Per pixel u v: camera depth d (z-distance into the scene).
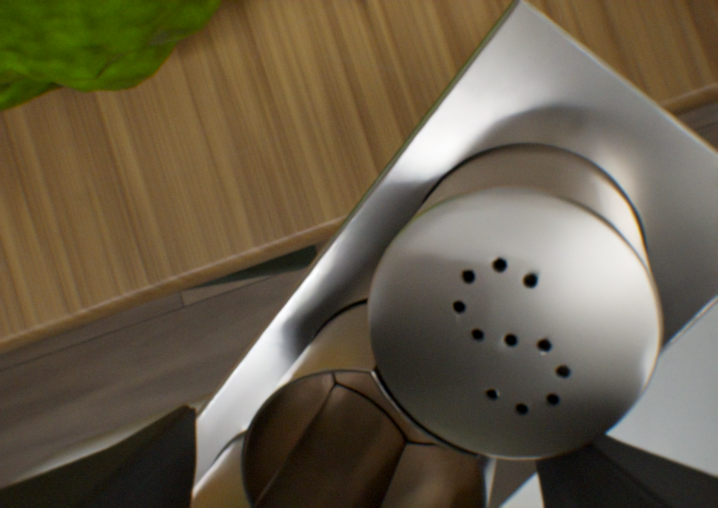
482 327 0.118
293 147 0.246
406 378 0.125
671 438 0.223
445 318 0.119
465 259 0.117
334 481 0.159
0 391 1.161
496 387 0.120
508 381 0.119
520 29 0.143
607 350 0.115
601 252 0.112
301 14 0.245
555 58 0.143
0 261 0.275
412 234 0.119
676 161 0.142
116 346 1.110
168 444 0.134
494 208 0.115
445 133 0.152
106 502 0.107
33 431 1.148
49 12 0.169
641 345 0.114
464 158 0.152
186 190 0.256
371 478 0.169
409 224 0.119
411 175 0.155
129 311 1.104
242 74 0.250
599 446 0.122
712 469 0.220
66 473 0.112
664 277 0.148
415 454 0.186
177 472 0.139
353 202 0.242
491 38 0.145
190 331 1.081
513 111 0.147
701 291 0.147
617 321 0.114
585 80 0.143
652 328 0.114
